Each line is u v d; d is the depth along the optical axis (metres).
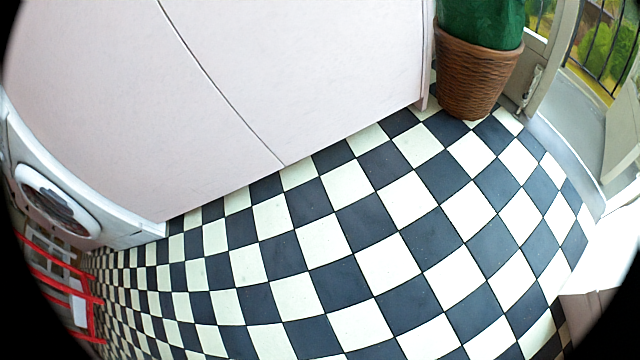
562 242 0.141
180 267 0.372
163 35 0.173
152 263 0.384
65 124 0.117
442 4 0.292
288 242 0.388
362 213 0.392
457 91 0.402
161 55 0.188
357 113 0.420
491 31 0.244
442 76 0.429
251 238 0.412
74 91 0.113
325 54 0.297
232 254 0.389
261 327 0.248
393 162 0.450
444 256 0.276
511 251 0.213
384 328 0.212
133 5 0.121
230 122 0.313
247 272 0.351
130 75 0.176
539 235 0.193
